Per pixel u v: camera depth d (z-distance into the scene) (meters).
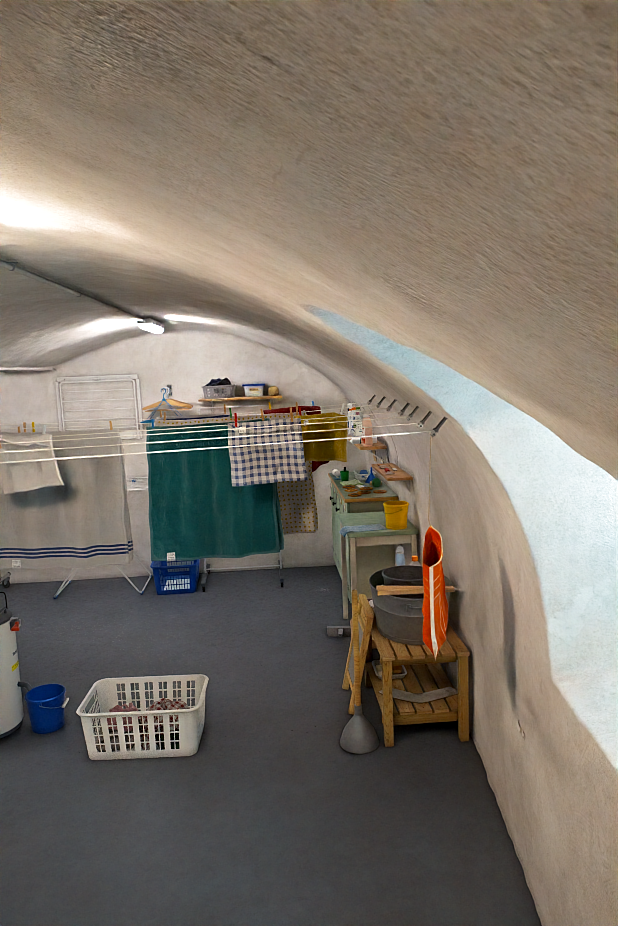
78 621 5.292
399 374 1.914
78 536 3.529
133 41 0.340
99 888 2.532
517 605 2.433
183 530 3.568
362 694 3.930
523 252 0.325
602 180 0.217
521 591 2.333
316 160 0.383
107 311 4.023
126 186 0.869
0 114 0.695
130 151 0.623
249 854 2.675
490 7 0.167
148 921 2.371
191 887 2.518
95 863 2.662
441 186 0.311
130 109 0.481
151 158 0.611
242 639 4.803
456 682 3.711
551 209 0.260
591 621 2.023
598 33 0.154
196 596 5.762
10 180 1.161
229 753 3.383
